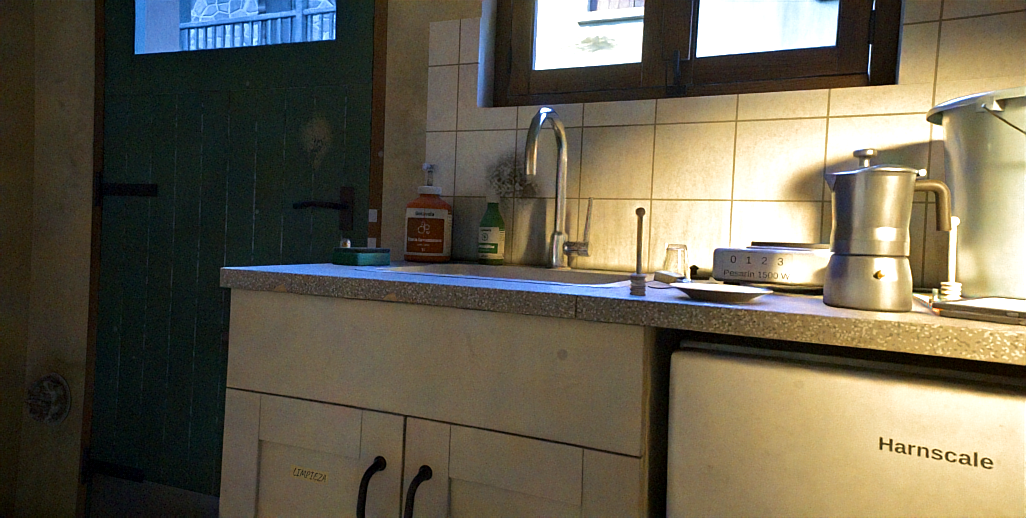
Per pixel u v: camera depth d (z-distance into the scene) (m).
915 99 1.223
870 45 1.377
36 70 2.216
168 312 1.988
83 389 2.127
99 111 2.105
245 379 1.104
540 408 0.895
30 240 2.223
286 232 1.815
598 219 1.453
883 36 1.313
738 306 0.789
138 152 2.039
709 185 1.361
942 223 0.824
